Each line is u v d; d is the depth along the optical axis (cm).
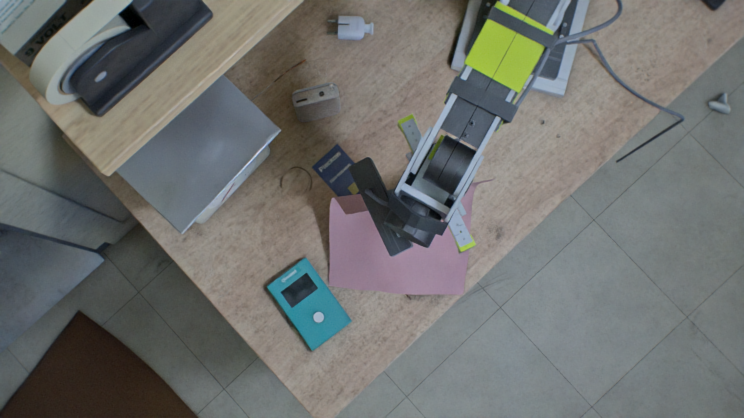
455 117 112.4
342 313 152.7
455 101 112.3
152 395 238.2
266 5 110.2
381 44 158.8
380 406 238.2
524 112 157.6
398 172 156.8
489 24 111.2
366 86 158.2
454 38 158.8
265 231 156.0
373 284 152.9
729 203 242.4
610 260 241.2
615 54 158.4
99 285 241.4
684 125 244.3
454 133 112.5
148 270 241.7
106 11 97.7
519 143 157.1
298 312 152.7
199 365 239.4
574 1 155.9
